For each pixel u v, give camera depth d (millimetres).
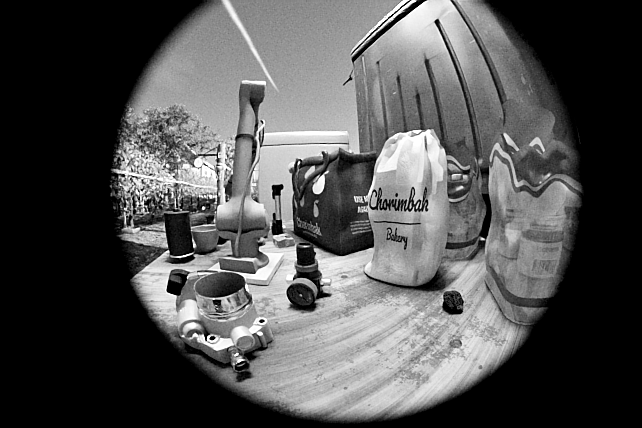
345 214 456
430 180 264
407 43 610
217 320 100
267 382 75
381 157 346
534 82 230
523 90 265
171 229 259
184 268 248
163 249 1311
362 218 496
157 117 9375
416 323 161
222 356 80
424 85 584
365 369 101
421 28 521
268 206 1353
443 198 255
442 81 509
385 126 817
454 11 360
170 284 105
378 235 310
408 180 272
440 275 277
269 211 1352
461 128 479
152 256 1043
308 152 1426
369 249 481
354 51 984
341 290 264
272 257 373
